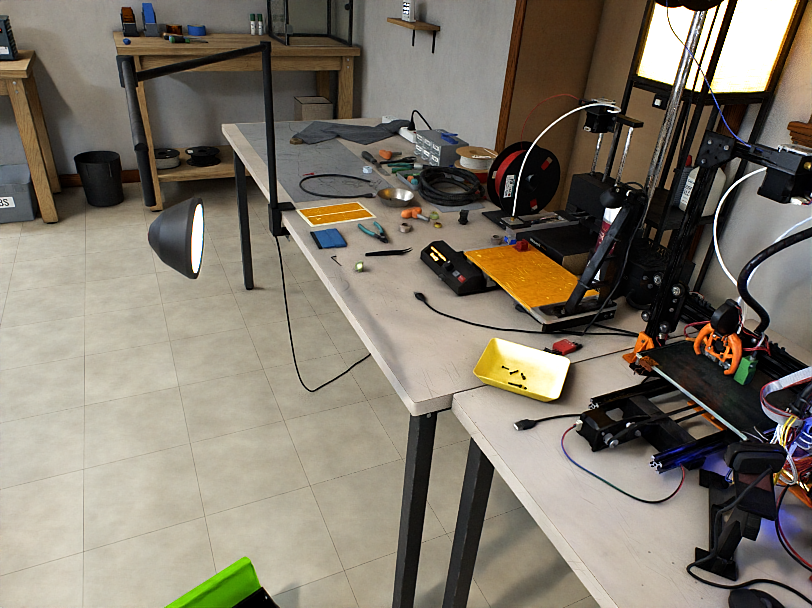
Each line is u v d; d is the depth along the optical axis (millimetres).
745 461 675
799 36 1285
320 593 1465
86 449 1820
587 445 911
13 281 2649
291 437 1923
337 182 1863
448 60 2637
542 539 1646
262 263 2958
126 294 2617
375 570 1529
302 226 1553
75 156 3361
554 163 1609
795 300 1388
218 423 1957
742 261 1495
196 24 3516
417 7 2817
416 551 1250
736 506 652
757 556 756
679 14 1287
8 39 2881
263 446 1881
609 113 1317
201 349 2303
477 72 2443
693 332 1224
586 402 1001
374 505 1709
